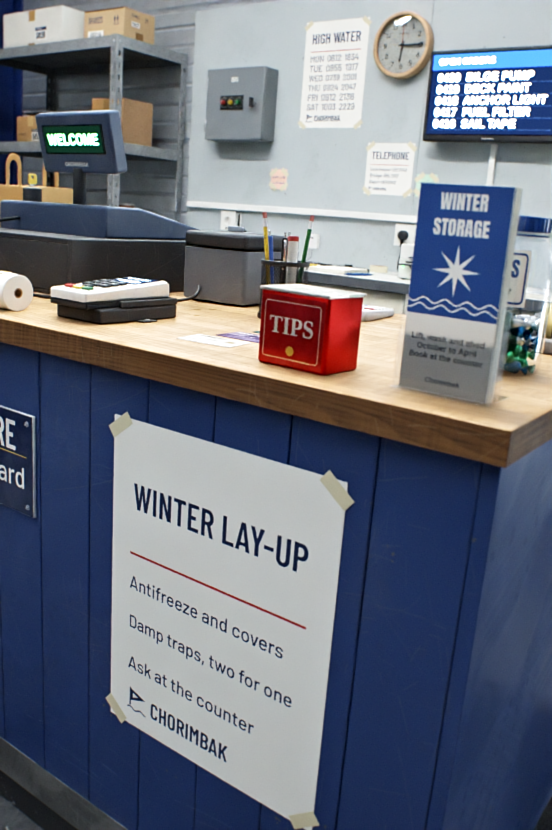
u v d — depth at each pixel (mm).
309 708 899
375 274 2884
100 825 1199
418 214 772
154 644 1046
